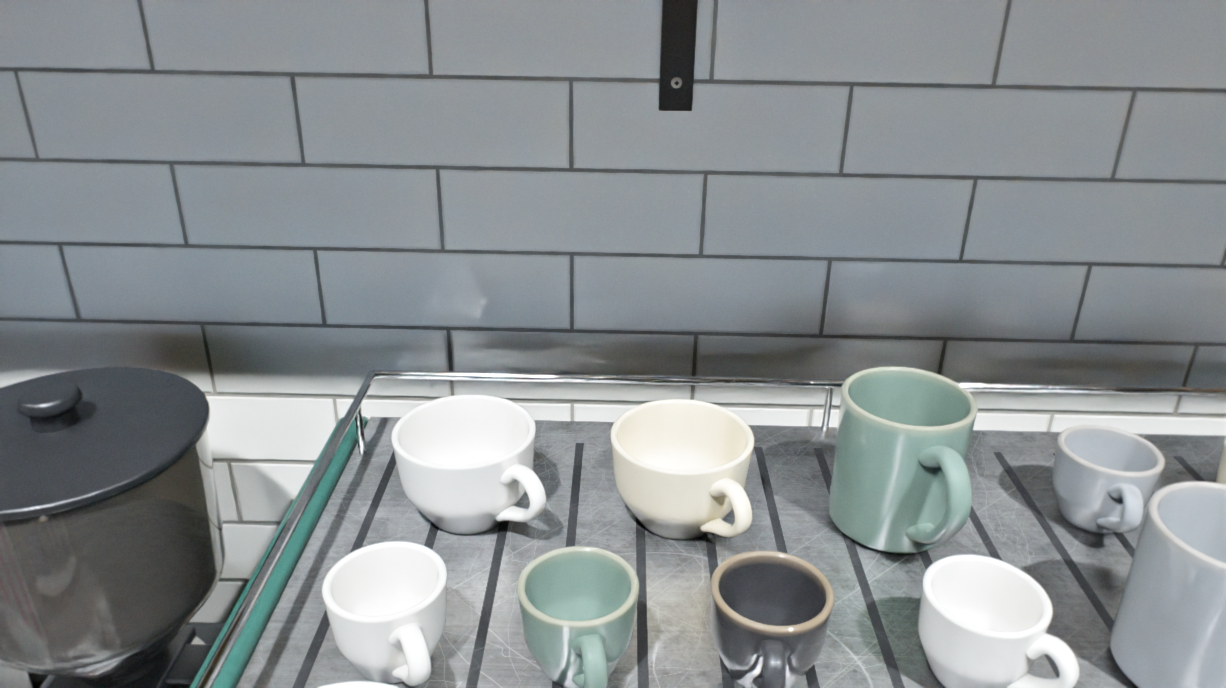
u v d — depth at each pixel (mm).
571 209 709
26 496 539
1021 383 710
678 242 719
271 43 660
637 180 698
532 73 666
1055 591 564
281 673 496
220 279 740
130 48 664
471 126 683
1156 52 651
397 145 690
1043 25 645
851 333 749
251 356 769
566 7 646
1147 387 706
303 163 698
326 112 681
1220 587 441
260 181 704
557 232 717
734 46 655
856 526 594
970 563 506
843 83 664
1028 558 592
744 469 581
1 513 527
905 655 514
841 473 596
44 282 744
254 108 680
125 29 658
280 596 551
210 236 724
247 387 782
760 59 658
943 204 701
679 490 564
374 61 664
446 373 712
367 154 694
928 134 679
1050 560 590
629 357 762
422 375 712
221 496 830
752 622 457
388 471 670
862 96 668
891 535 584
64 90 678
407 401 784
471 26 653
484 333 756
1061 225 707
